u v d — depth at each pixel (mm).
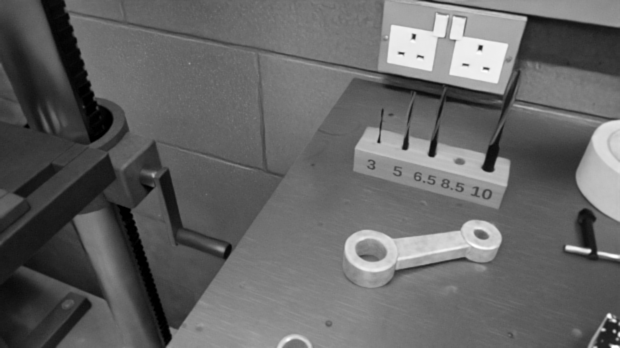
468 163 457
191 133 852
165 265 1167
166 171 537
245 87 742
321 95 695
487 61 528
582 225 434
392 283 386
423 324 358
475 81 547
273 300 374
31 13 440
